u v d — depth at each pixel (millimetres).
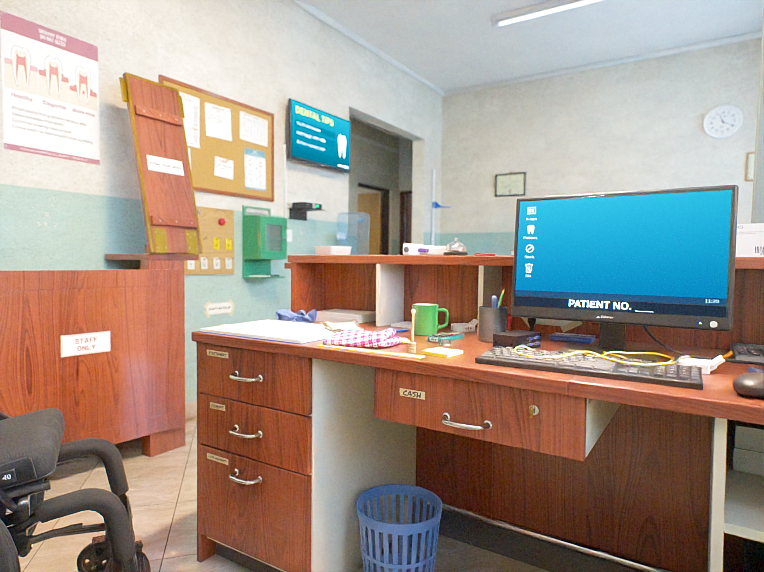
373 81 4743
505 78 5453
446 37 4469
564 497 1662
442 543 1809
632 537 1560
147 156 2554
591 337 1503
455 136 5859
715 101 4545
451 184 5906
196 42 3133
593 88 5066
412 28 4303
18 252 2375
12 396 2090
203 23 3171
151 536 1841
